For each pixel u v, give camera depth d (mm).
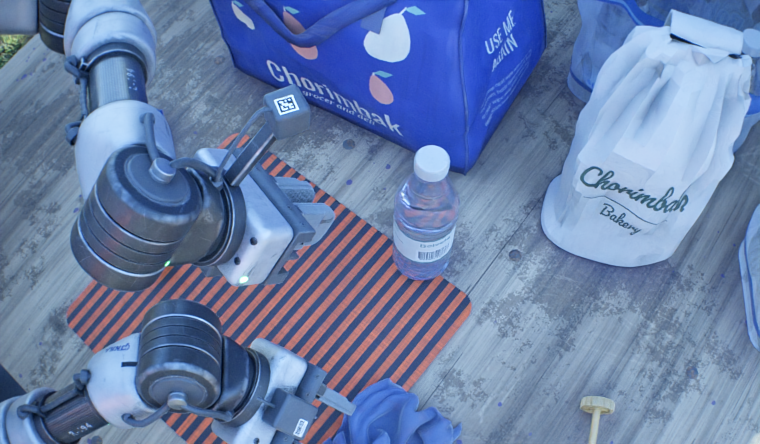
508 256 849
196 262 493
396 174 883
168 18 967
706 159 655
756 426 784
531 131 916
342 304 815
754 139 933
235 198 475
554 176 893
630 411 786
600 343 814
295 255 528
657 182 686
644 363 808
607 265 851
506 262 846
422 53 721
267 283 525
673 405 790
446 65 721
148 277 439
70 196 852
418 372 790
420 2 681
